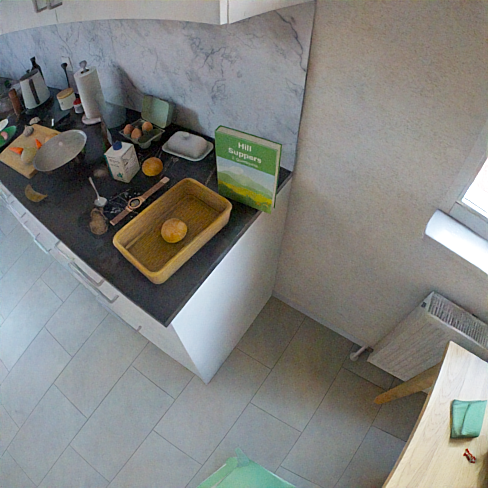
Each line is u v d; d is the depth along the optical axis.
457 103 0.543
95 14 0.460
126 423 1.384
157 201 0.862
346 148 0.843
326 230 1.152
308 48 0.652
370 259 1.121
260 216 0.969
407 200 0.841
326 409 1.455
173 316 0.772
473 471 0.636
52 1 0.464
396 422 1.398
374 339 1.514
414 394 1.473
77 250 0.849
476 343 0.873
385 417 1.417
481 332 0.897
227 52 0.782
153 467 1.272
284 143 0.944
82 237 0.873
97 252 0.846
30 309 1.678
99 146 1.097
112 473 1.230
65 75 1.285
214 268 0.855
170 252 0.841
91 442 1.307
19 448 1.210
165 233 0.833
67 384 1.461
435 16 0.419
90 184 0.988
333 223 1.104
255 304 1.536
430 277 0.992
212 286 0.908
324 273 1.358
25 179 1.018
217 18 0.373
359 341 1.598
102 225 0.895
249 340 1.647
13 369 1.462
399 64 0.565
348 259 1.197
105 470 1.234
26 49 1.271
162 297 0.782
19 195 0.973
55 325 1.637
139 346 1.608
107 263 0.828
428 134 0.654
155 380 1.516
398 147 0.737
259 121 0.930
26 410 1.344
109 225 0.896
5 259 1.862
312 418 1.432
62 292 1.752
